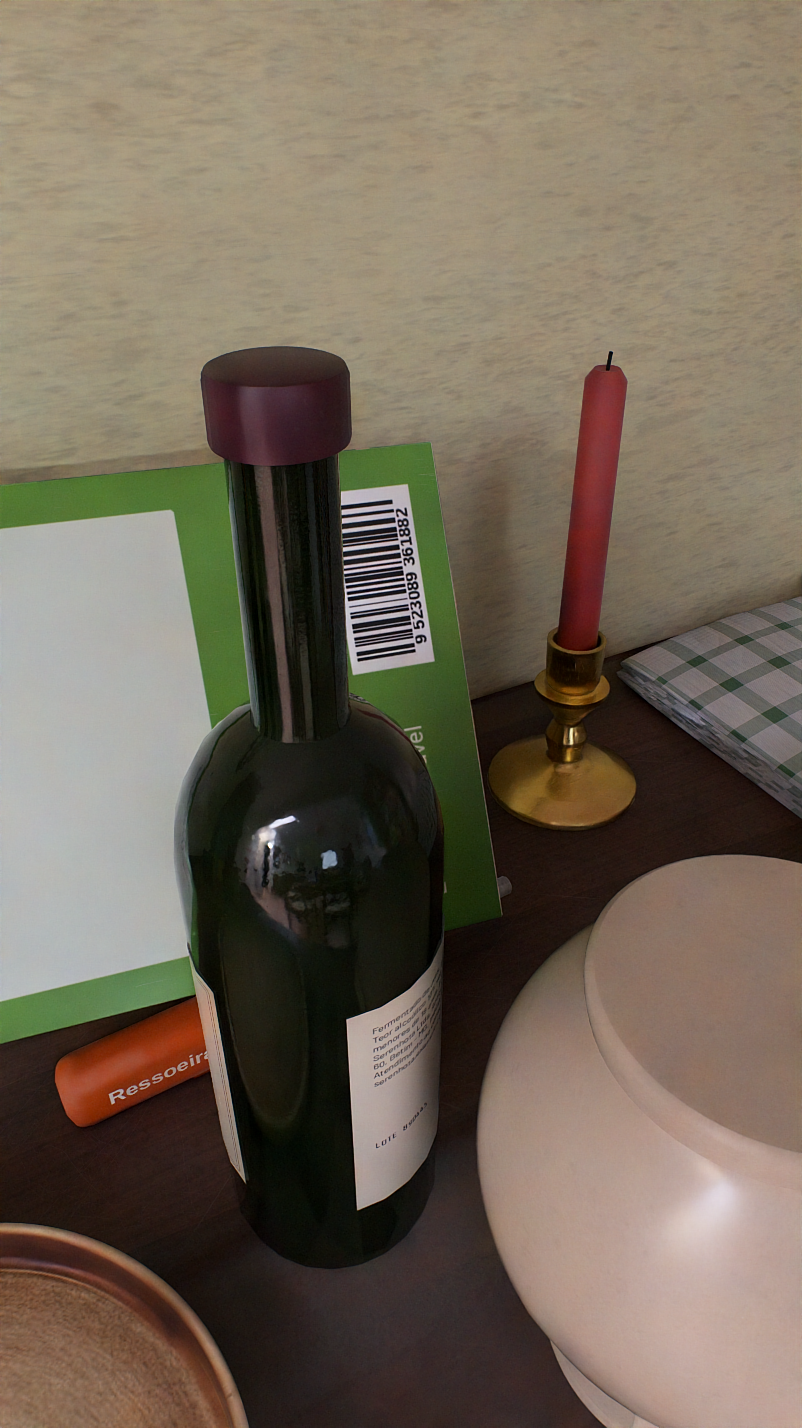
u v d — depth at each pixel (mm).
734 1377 216
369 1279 346
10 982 373
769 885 268
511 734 612
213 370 201
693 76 500
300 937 248
